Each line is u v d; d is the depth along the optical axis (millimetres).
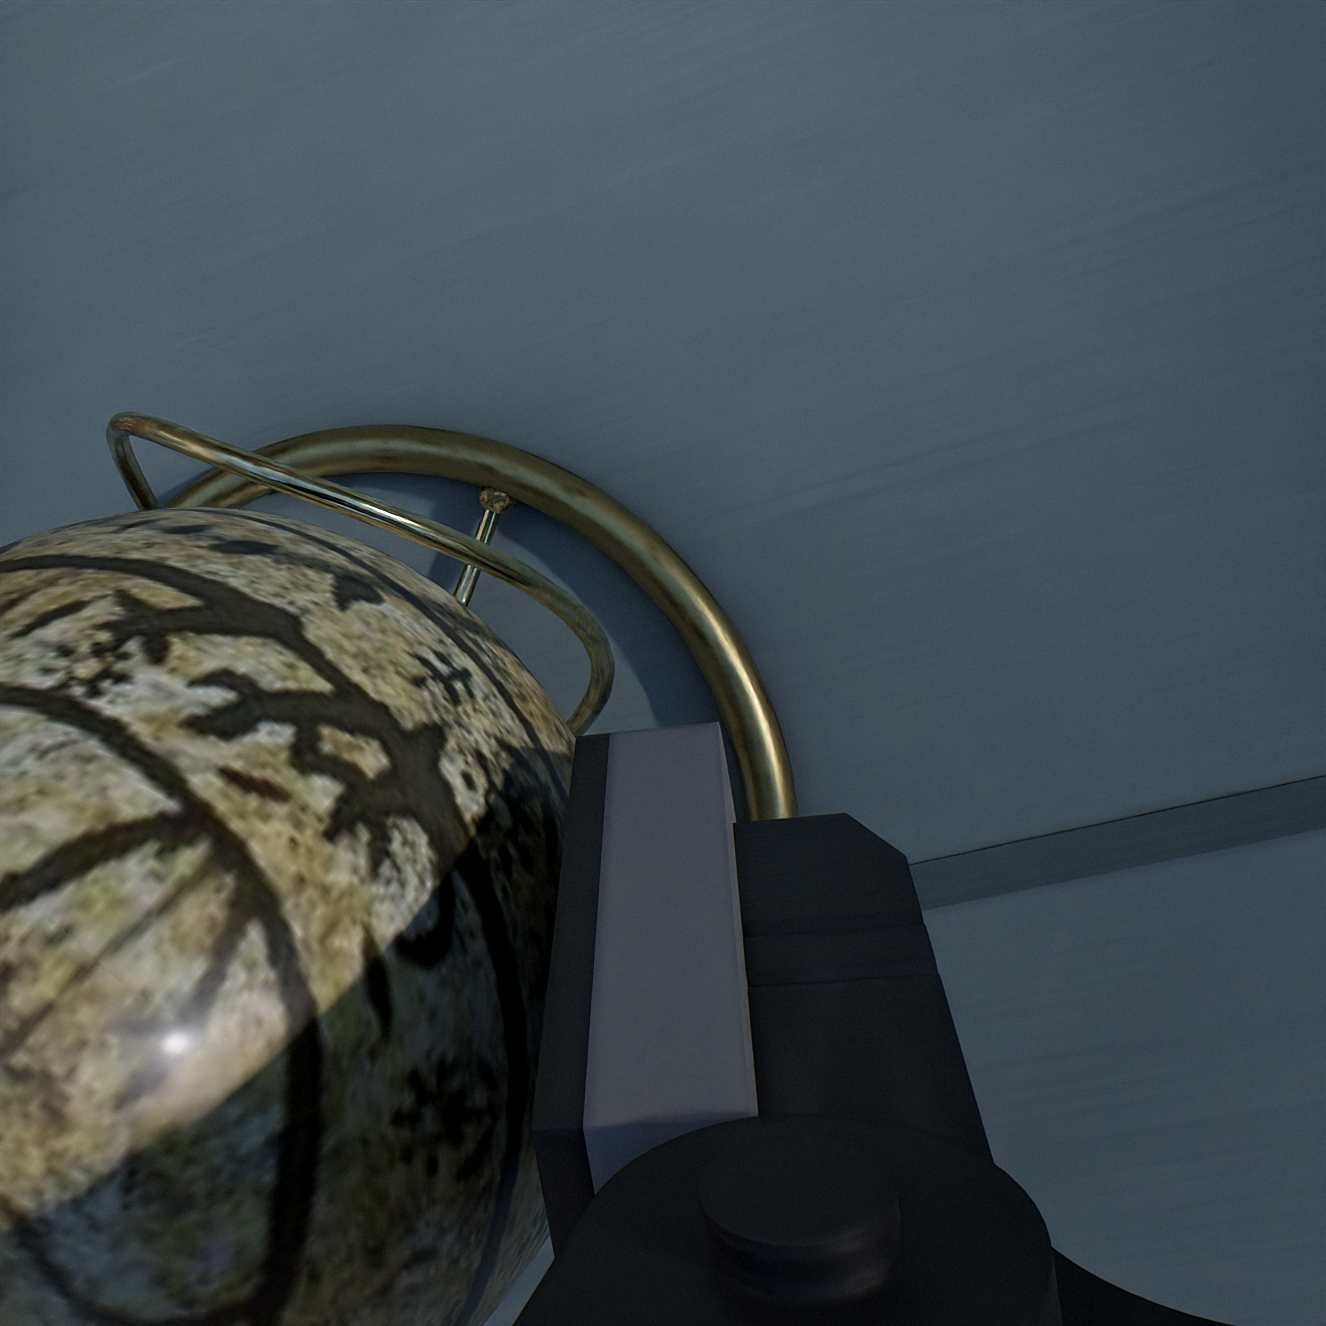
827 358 133
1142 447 125
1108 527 126
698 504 136
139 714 83
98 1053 74
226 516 104
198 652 87
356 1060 77
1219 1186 122
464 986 82
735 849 85
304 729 85
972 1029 128
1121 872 125
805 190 133
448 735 90
